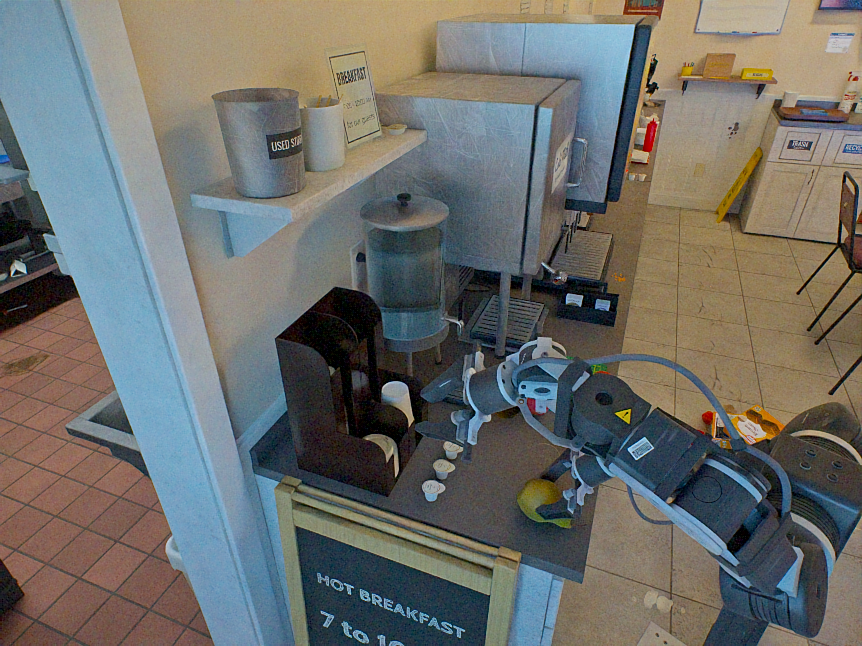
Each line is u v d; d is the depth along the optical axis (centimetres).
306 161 94.9
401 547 103.4
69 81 68.0
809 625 60.4
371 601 115.4
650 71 299.0
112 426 143.0
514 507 106.9
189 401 94.4
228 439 105.5
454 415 68.3
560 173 135.2
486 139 119.0
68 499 223.2
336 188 91.1
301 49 106.0
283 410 122.2
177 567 169.6
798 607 60.1
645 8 445.7
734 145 469.8
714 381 287.6
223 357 101.9
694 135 476.9
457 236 133.3
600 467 93.4
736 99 453.3
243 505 114.6
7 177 90.2
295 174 84.4
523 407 64.6
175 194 84.1
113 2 67.8
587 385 59.2
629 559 199.2
